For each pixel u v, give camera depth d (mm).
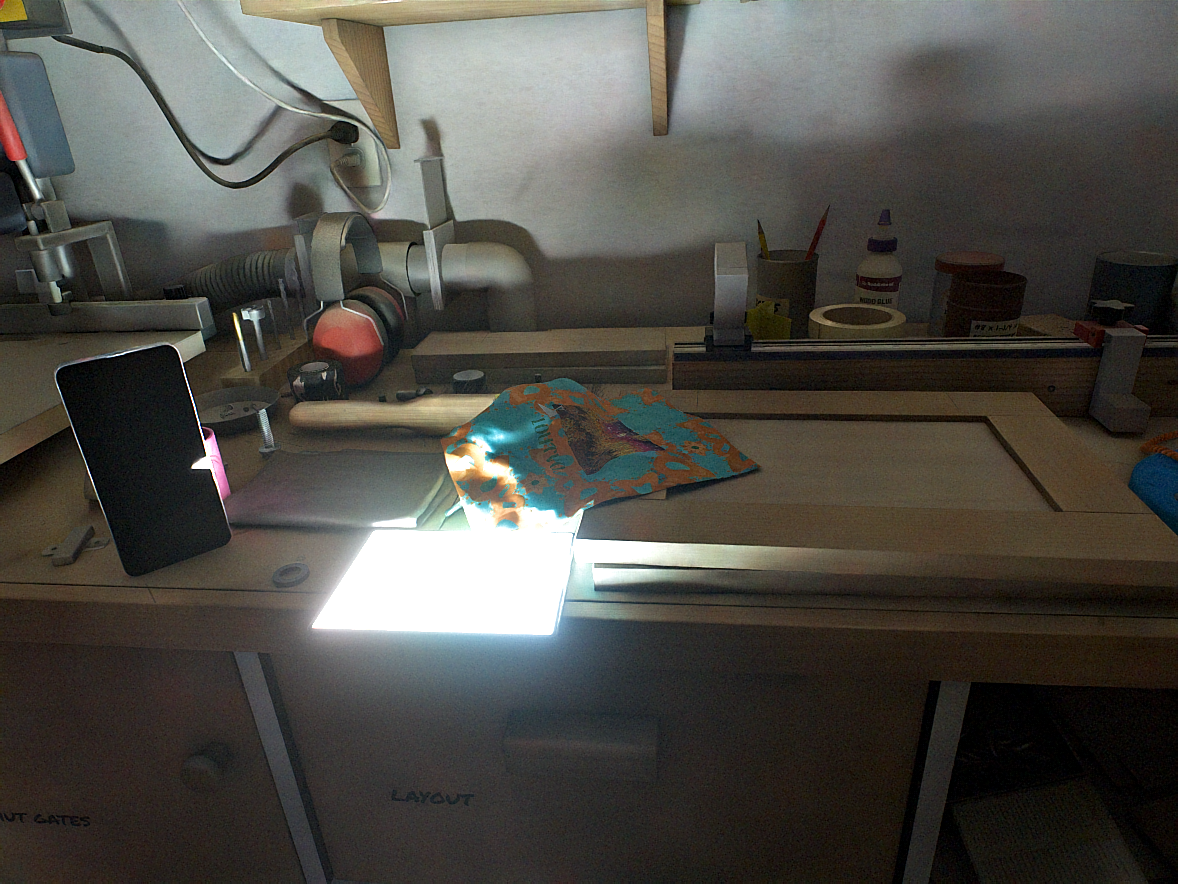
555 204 1064
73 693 606
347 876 671
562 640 502
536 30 974
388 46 1003
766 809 574
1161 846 836
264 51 1024
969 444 620
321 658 563
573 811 601
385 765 604
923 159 984
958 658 470
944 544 479
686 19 949
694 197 1038
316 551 582
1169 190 965
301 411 770
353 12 820
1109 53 910
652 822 595
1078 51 913
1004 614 472
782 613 485
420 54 1002
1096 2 890
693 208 1045
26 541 619
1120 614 466
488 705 563
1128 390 701
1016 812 884
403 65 1011
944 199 1002
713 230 1054
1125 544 468
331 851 659
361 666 561
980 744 1010
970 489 553
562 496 560
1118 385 700
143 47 1040
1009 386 726
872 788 553
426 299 1146
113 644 553
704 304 1099
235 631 533
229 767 622
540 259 1100
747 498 559
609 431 661
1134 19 893
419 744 589
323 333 868
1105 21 897
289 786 620
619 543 504
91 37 1042
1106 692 1039
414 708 573
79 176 1129
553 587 515
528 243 1092
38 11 802
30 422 667
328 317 869
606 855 618
